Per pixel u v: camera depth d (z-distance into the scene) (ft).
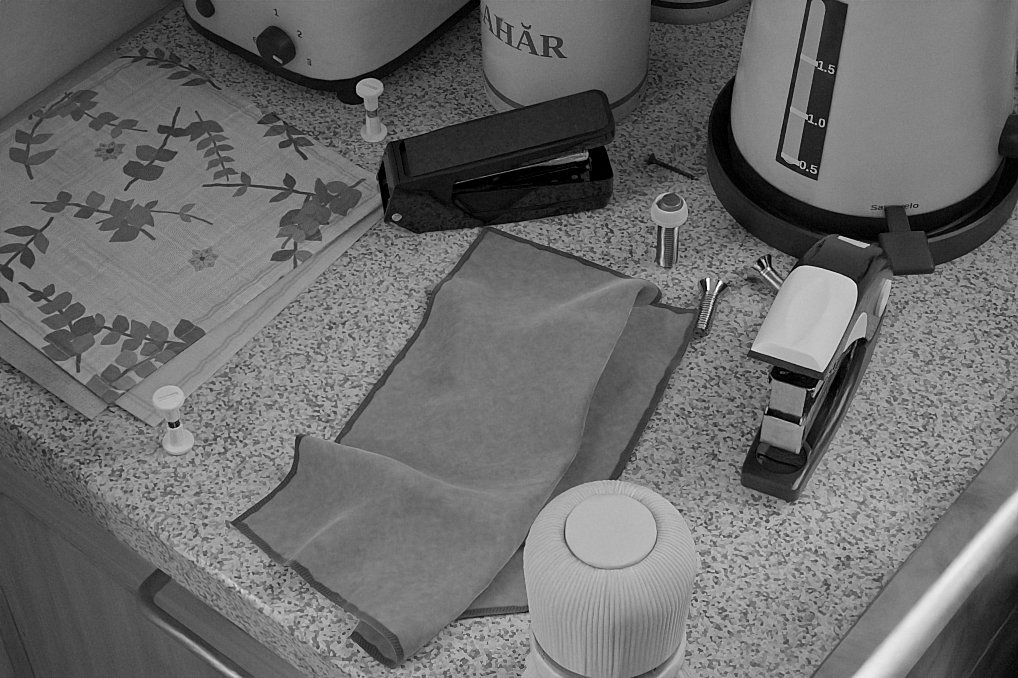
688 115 3.800
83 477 3.221
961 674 3.157
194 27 3.922
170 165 3.711
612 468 3.198
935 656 2.970
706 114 3.801
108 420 3.300
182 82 3.880
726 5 3.977
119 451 3.253
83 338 3.407
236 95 3.859
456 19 3.916
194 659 3.813
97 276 3.513
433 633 2.954
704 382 3.329
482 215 3.573
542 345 3.340
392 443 3.246
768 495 3.161
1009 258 3.515
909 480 3.176
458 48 3.955
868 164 3.365
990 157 3.453
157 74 3.896
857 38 3.212
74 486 3.256
